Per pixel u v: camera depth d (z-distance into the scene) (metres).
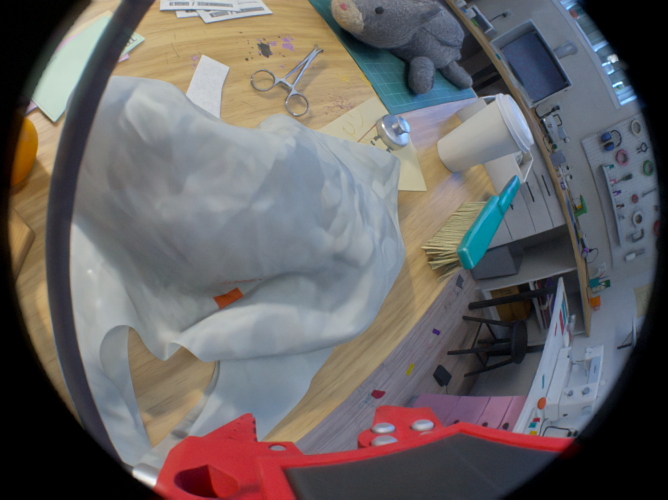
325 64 0.345
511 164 0.501
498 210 0.377
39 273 0.116
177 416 0.149
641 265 1.273
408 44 0.427
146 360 0.152
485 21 1.372
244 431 0.078
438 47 0.445
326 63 0.347
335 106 0.326
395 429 0.060
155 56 0.211
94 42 0.165
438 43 0.440
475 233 0.318
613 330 1.166
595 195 1.520
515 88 1.298
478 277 2.027
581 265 1.310
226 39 0.265
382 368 1.359
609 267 1.545
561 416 0.802
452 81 0.587
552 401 0.851
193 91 0.226
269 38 0.303
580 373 1.133
